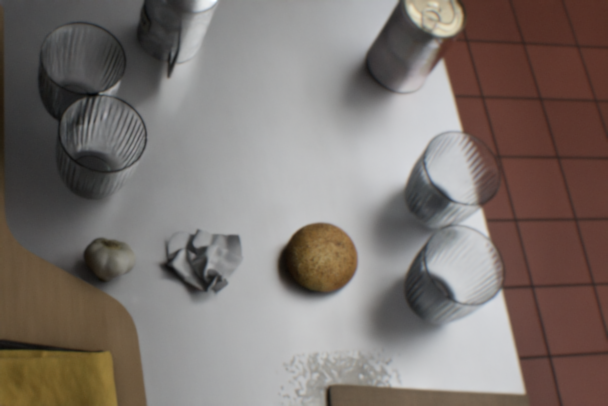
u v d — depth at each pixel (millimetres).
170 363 1032
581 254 2256
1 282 1027
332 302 1088
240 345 1052
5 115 1120
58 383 970
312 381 1047
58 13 1187
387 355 1073
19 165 1097
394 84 1205
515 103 2403
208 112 1162
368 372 1062
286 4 1245
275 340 1060
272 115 1174
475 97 2389
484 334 1101
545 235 2261
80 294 1035
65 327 1019
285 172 1146
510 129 2368
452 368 1078
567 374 2125
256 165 1143
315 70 1211
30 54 1157
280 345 1059
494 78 2423
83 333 1019
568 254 2250
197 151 1139
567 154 2366
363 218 1137
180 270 1064
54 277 1038
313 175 1150
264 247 1103
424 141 1194
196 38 1151
